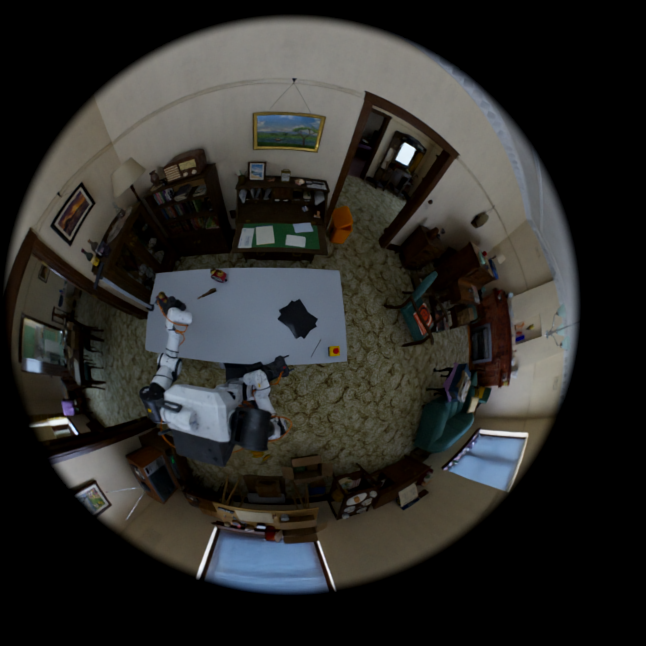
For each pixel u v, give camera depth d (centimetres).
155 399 38.5
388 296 217.2
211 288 120.9
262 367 79.2
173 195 117.3
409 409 169.4
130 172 51.8
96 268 64.0
